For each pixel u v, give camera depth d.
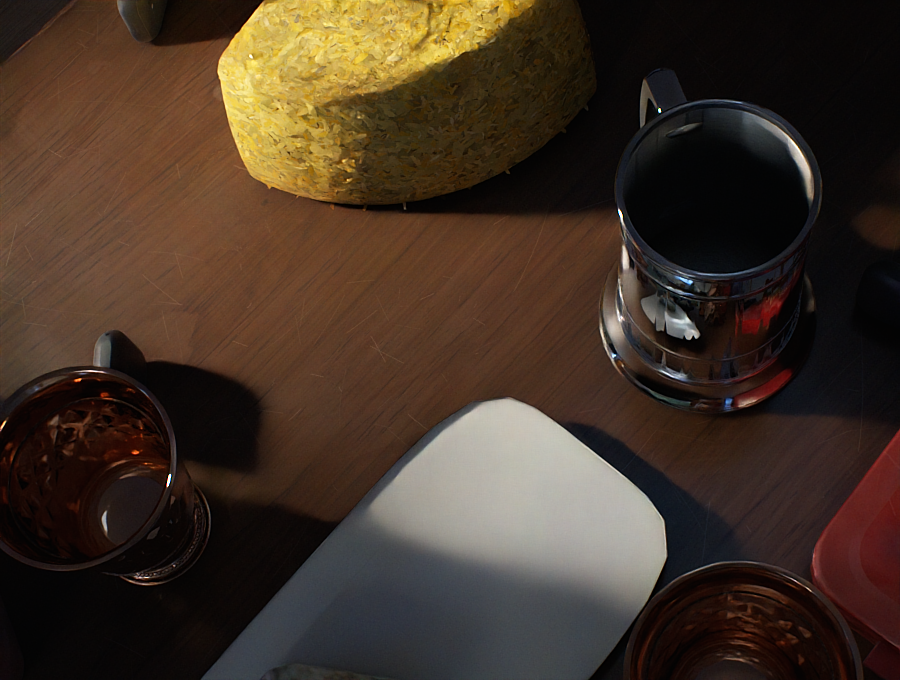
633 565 0.686
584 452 0.705
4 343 0.783
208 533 0.728
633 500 0.695
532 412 0.716
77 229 0.802
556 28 0.712
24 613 0.730
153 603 0.723
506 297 0.756
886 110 0.766
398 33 0.699
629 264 0.641
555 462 0.707
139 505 0.719
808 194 0.623
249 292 0.775
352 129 0.713
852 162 0.758
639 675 0.578
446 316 0.756
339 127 0.712
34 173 0.817
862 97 0.770
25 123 0.830
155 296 0.781
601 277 0.753
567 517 0.700
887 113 0.765
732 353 0.673
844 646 0.568
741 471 0.709
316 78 0.694
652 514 0.691
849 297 0.733
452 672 0.684
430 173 0.748
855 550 0.639
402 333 0.756
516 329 0.749
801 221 0.656
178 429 0.753
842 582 0.637
